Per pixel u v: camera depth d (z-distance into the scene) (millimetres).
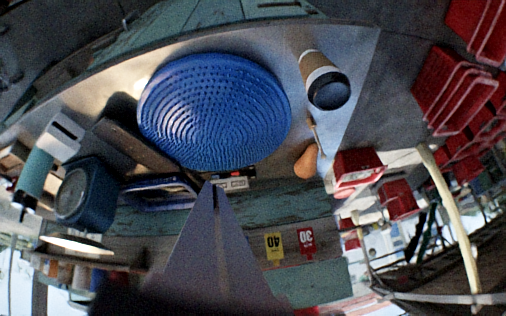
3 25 345
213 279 67
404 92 1347
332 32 253
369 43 266
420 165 2781
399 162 2549
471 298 1072
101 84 273
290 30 251
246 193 740
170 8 467
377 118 1641
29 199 264
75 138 356
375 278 3942
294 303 524
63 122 297
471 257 1249
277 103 340
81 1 533
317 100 252
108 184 482
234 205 719
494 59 554
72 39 683
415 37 891
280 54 288
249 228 674
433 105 1058
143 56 253
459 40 813
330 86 230
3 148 294
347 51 283
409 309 2252
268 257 552
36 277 580
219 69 268
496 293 754
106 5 611
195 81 274
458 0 520
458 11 564
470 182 4071
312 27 247
